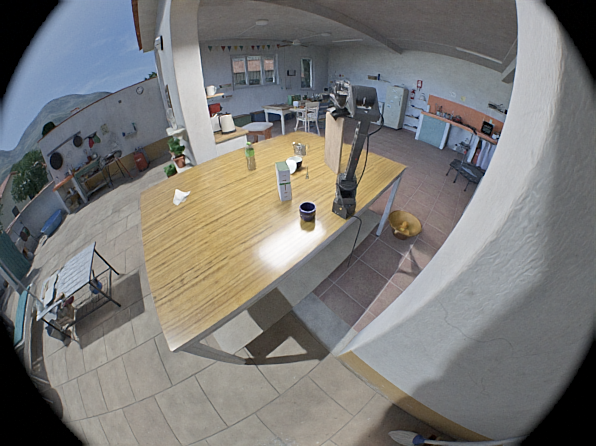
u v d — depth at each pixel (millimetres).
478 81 2731
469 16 809
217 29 2510
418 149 3998
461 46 1947
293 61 5257
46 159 1308
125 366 651
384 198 2328
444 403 271
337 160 1095
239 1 1264
